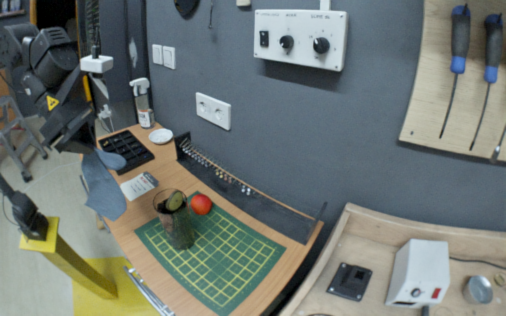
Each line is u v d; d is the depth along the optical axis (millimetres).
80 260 391
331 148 380
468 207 152
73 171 1369
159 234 341
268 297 205
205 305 183
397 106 283
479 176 150
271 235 362
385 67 291
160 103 868
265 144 499
